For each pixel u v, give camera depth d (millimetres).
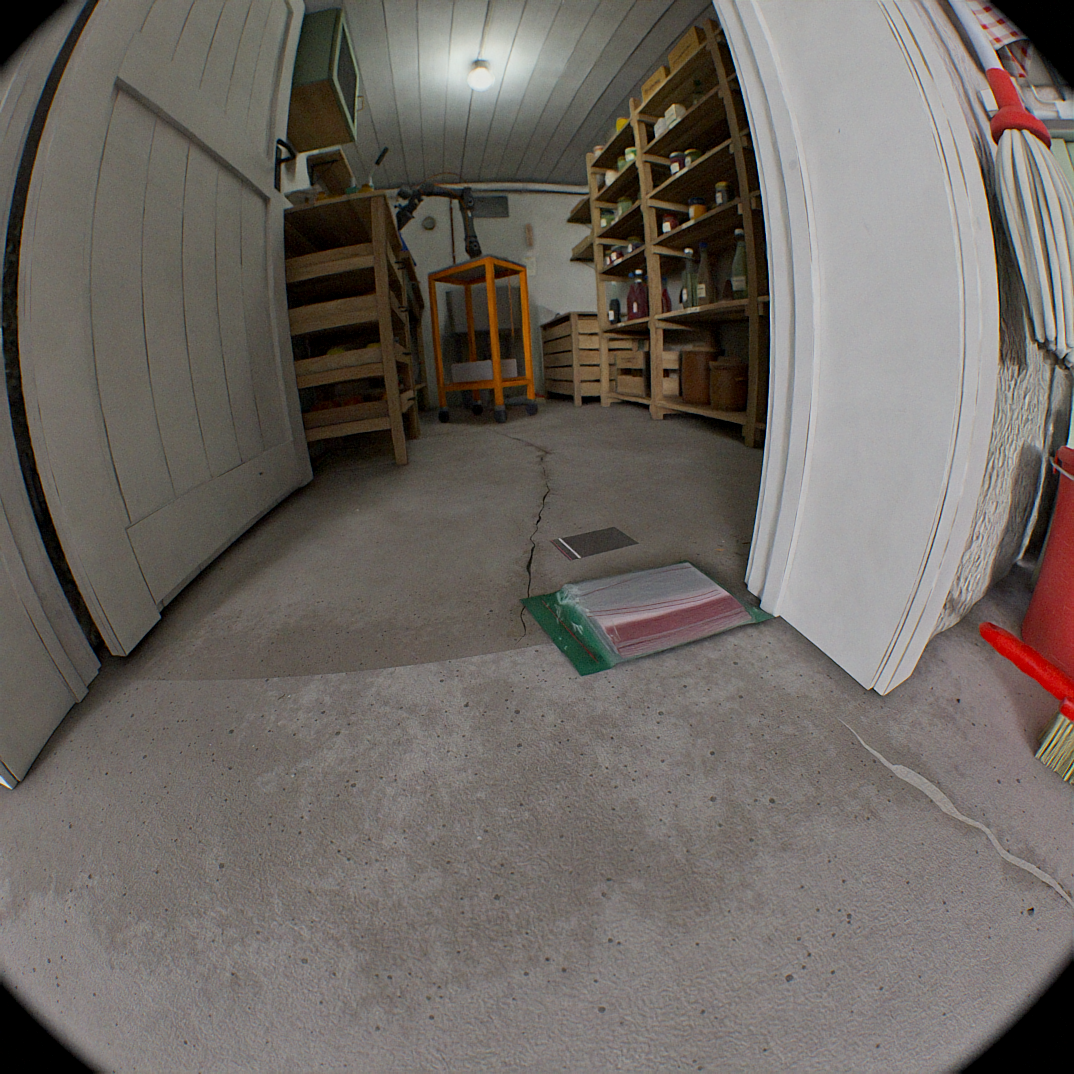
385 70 997
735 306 1114
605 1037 82
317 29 536
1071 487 153
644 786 232
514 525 688
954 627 294
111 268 283
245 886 147
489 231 2646
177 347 479
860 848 142
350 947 127
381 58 903
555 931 145
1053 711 131
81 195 167
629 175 1528
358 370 1082
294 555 625
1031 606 222
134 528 378
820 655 318
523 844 200
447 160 2043
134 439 393
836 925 104
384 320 1037
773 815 188
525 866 185
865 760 201
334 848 189
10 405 205
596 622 399
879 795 171
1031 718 144
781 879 146
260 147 592
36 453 219
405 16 663
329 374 1066
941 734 189
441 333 2892
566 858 189
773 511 384
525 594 481
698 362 1527
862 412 251
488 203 2537
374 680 347
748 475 896
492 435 1600
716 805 207
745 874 156
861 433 256
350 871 175
